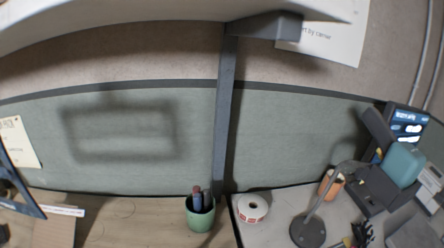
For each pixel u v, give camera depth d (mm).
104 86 355
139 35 318
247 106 460
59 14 76
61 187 472
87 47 296
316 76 449
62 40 265
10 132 311
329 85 471
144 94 390
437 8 331
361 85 492
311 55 414
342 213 533
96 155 442
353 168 730
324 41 390
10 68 230
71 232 325
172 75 382
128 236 403
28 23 61
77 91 340
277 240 451
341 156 655
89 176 474
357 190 590
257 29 157
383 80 499
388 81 506
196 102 428
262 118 487
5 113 278
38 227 288
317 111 511
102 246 354
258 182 621
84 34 279
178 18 254
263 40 377
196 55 369
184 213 507
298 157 597
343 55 418
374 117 260
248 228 484
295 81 446
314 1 83
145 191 547
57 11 66
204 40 355
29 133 343
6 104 268
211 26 342
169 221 474
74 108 358
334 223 498
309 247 416
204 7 144
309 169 647
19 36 84
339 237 449
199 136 479
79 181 475
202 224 430
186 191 579
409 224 396
